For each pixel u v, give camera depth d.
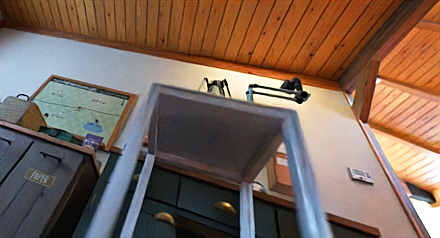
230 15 2.283
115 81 2.371
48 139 1.322
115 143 1.797
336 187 1.524
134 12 2.626
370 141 1.778
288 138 0.646
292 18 2.111
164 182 1.137
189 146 1.018
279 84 2.318
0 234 0.962
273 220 1.005
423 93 4.182
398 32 1.762
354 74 2.101
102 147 1.710
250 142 0.866
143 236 0.967
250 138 0.851
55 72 2.494
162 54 2.732
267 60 2.466
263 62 2.497
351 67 2.162
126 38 2.918
